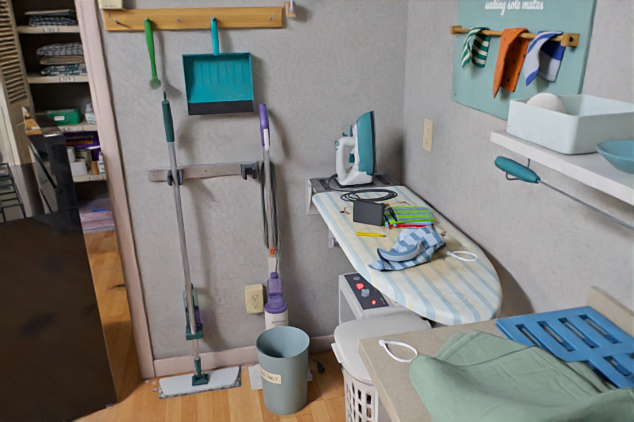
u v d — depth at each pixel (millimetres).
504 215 1505
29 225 1797
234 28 1917
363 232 1627
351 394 1722
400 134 2215
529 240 1397
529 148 859
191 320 2195
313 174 2193
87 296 1986
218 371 2369
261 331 2419
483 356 995
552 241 1303
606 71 1077
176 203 2021
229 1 1880
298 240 2290
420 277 1355
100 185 4254
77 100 3984
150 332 2294
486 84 1510
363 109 2138
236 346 2418
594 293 1149
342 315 2229
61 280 1914
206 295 2289
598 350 1005
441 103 1828
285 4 1916
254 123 2060
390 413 906
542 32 1194
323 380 2331
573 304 1249
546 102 872
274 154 2124
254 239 2242
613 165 728
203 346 2379
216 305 2317
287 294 2378
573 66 1154
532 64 1216
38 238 1826
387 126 2188
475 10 1528
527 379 912
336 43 2018
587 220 1174
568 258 1250
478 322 1124
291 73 2021
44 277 1878
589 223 1169
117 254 3554
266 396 2134
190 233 2168
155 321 2280
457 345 1028
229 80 1957
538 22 1256
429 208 1817
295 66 2015
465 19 1590
